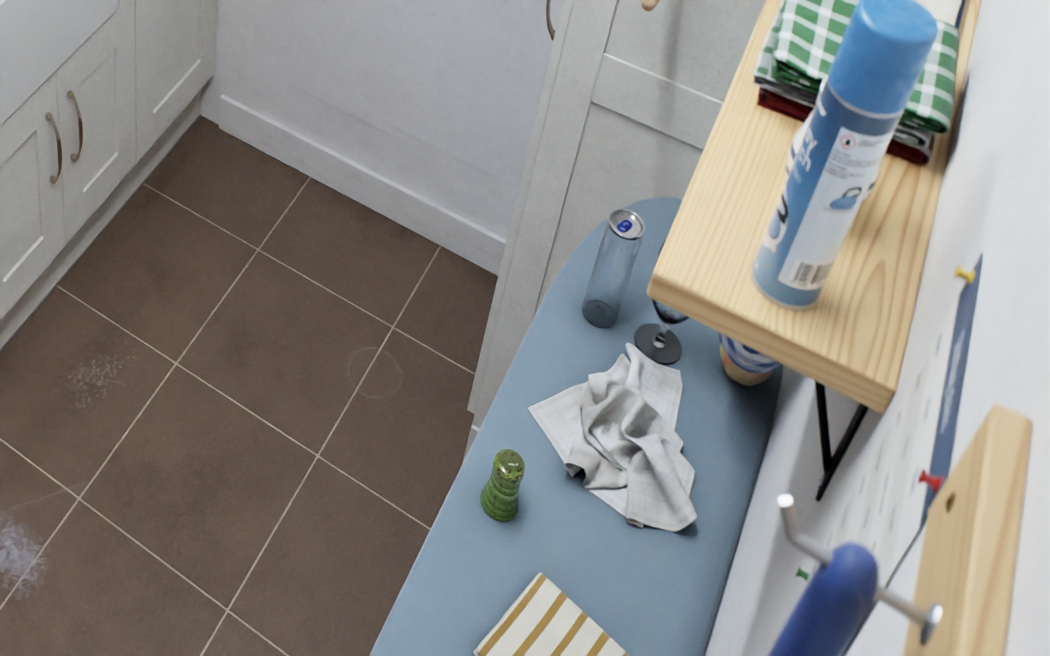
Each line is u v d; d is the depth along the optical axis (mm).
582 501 1647
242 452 2856
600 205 2241
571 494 1655
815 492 1114
